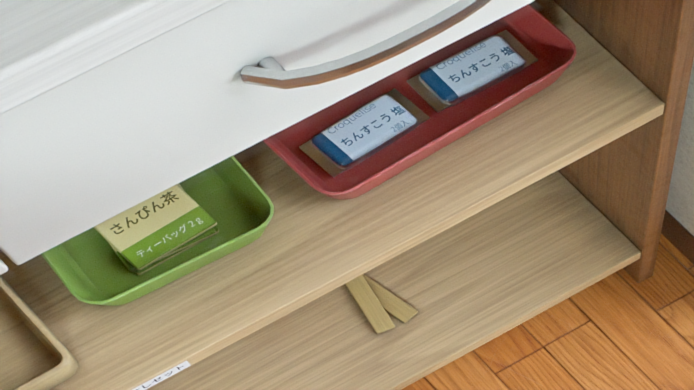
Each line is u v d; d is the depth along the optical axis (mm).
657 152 1166
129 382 1022
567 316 1454
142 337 1034
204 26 657
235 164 1042
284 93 745
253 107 741
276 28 689
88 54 611
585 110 1084
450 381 1435
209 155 760
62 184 710
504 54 1082
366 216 1061
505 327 1361
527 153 1073
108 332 1037
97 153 702
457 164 1072
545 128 1080
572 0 1090
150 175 746
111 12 601
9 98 609
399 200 1064
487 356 1442
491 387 1431
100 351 1032
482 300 1369
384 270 1384
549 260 1381
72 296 1048
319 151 1066
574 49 1063
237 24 669
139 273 1043
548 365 1436
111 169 721
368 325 1365
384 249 1051
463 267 1382
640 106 1083
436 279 1379
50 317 1043
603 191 1346
